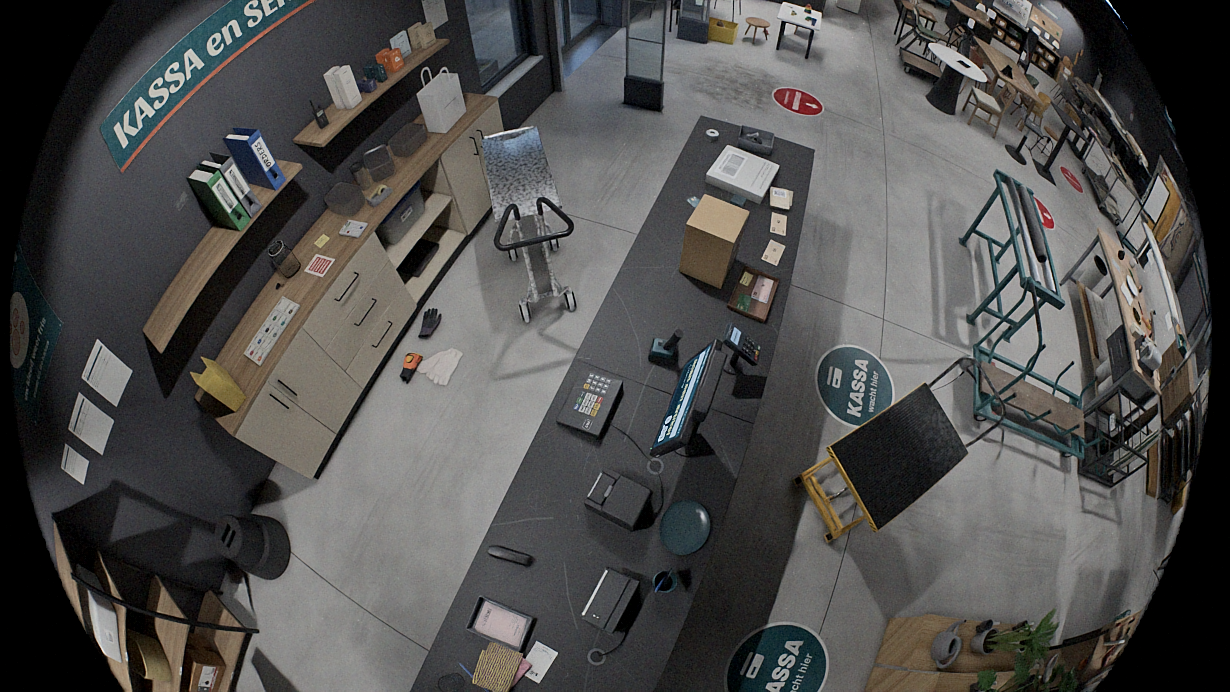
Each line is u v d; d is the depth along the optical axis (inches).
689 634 81.36
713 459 64.16
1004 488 90.80
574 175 146.85
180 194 54.97
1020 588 75.50
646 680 48.96
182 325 63.74
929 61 201.93
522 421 105.51
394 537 91.25
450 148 104.39
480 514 94.61
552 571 56.66
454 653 50.40
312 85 74.90
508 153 99.15
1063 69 252.84
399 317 109.31
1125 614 45.47
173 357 62.77
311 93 75.70
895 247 131.68
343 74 73.26
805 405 106.12
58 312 30.60
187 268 60.03
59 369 31.86
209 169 54.90
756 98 172.70
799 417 104.65
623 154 152.11
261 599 79.96
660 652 50.91
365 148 98.20
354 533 91.11
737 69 185.90
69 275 32.48
